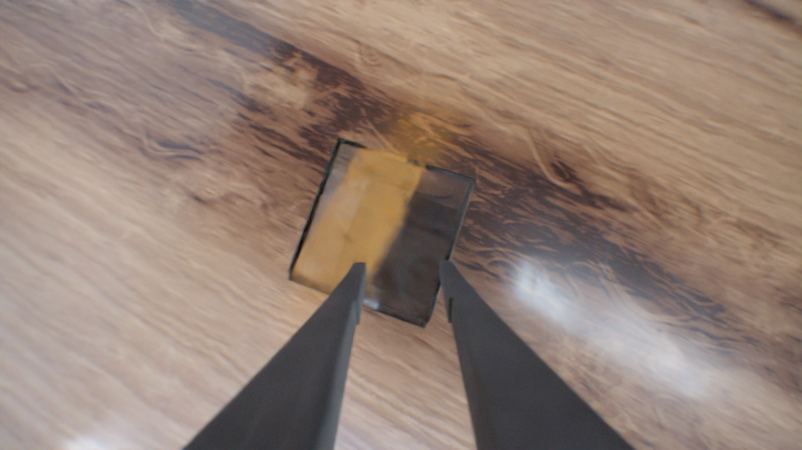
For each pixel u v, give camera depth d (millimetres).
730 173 239
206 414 241
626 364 227
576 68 256
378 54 268
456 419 230
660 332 229
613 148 246
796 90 243
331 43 271
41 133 278
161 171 267
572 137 249
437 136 256
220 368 244
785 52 247
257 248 254
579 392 227
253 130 266
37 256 264
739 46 250
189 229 259
